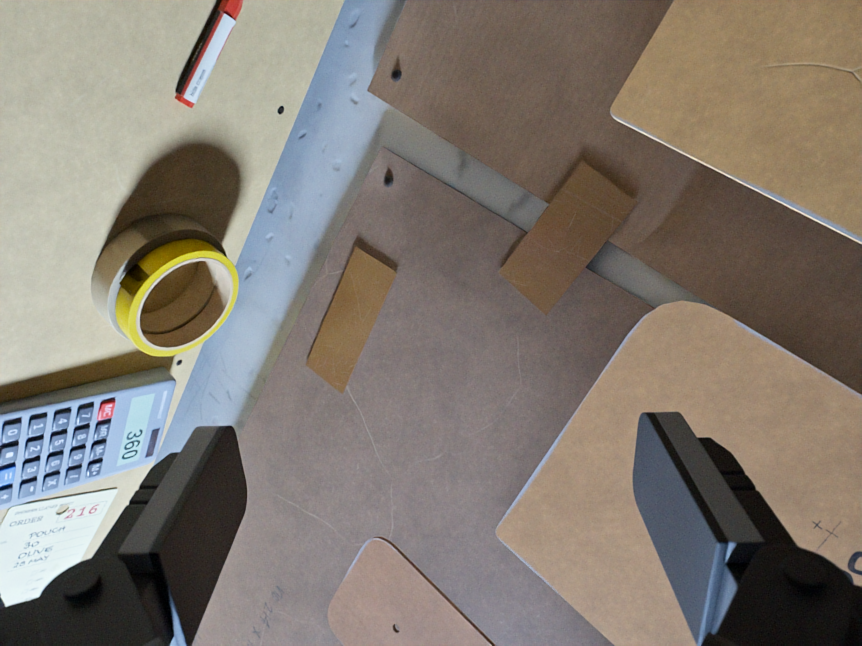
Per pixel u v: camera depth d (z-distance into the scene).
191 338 0.488
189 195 0.461
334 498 0.509
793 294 0.336
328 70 0.508
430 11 0.449
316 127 0.516
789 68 0.288
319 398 0.514
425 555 0.464
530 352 0.415
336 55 0.503
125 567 0.091
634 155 0.377
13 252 0.385
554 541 0.355
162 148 0.422
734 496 0.097
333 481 0.509
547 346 0.409
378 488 0.485
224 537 0.121
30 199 0.374
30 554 0.544
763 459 0.298
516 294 0.419
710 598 0.094
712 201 0.355
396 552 0.414
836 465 0.283
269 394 0.545
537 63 0.407
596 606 0.343
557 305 0.405
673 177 0.366
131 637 0.080
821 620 0.076
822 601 0.078
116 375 0.505
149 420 0.537
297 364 0.526
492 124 0.426
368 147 0.489
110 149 0.395
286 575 0.541
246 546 0.566
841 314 0.325
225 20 0.392
